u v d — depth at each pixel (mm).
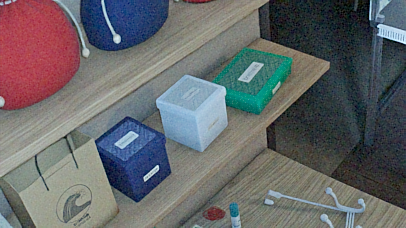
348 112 2889
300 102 3013
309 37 3685
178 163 967
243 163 1497
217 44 1254
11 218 833
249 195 1395
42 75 658
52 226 721
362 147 2613
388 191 2310
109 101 697
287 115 2913
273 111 1097
